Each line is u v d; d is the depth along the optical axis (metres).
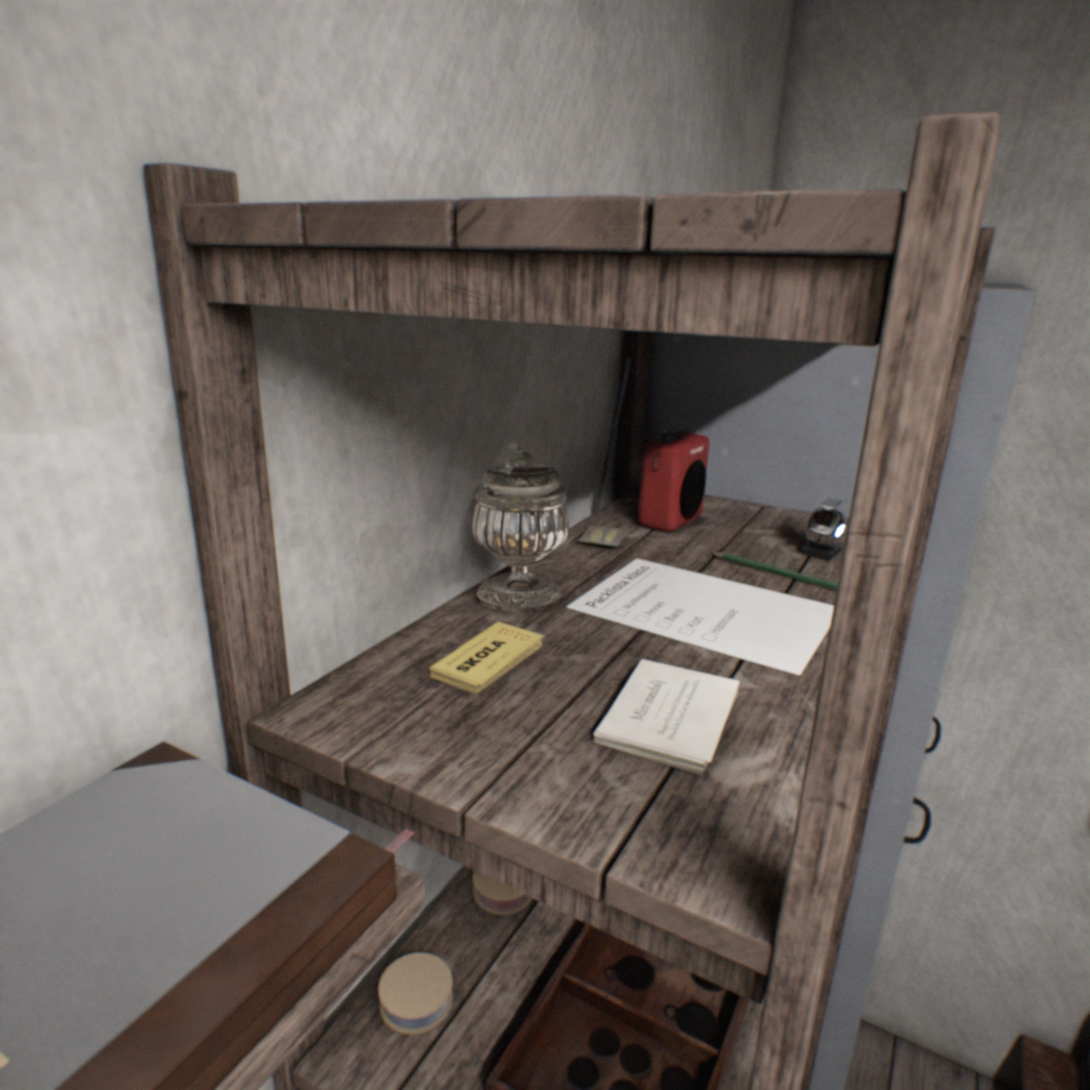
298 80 0.482
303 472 0.550
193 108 0.425
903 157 1.371
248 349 0.460
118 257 0.405
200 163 0.435
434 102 0.596
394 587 0.671
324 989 0.352
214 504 0.460
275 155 0.478
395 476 0.642
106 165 0.390
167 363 0.441
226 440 0.458
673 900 0.375
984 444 0.888
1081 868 1.577
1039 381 1.368
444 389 0.679
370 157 0.548
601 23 0.796
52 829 0.397
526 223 0.307
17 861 0.376
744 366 0.998
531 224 0.306
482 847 0.431
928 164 0.233
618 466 1.053
